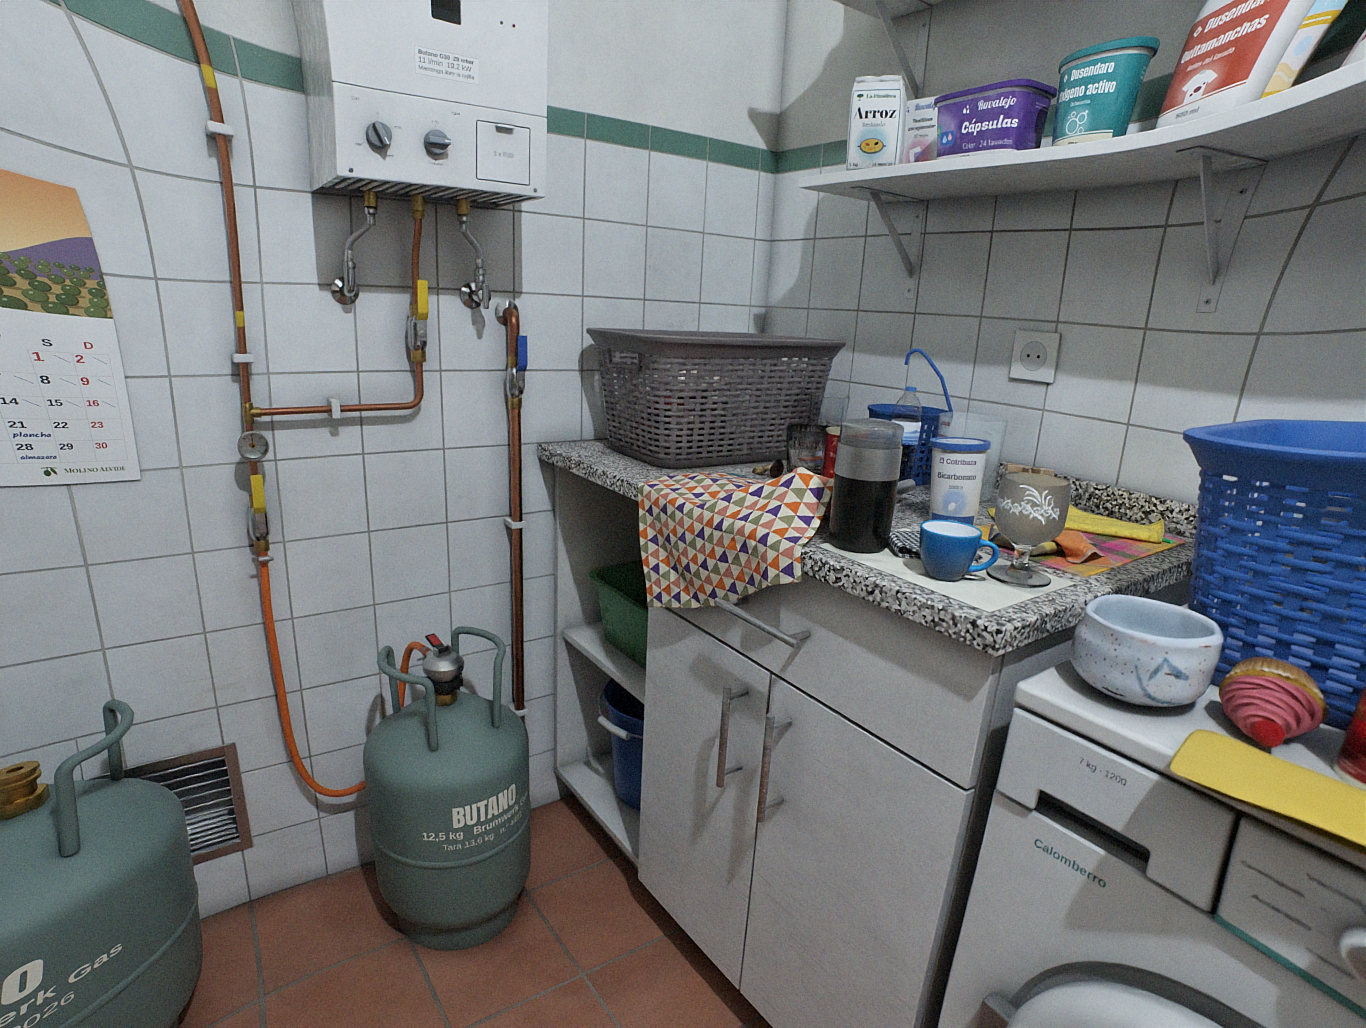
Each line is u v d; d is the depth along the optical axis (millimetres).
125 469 1158
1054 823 718
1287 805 527
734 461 1451
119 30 1056
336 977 1307
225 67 1110
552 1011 1271
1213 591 716
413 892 1314
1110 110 990
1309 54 932
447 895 1314
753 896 1159
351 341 1313
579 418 1610
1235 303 1021
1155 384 1120
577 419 1608
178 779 1326
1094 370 1196
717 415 1387
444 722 1314
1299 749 630
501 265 1430
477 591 1579
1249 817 577
